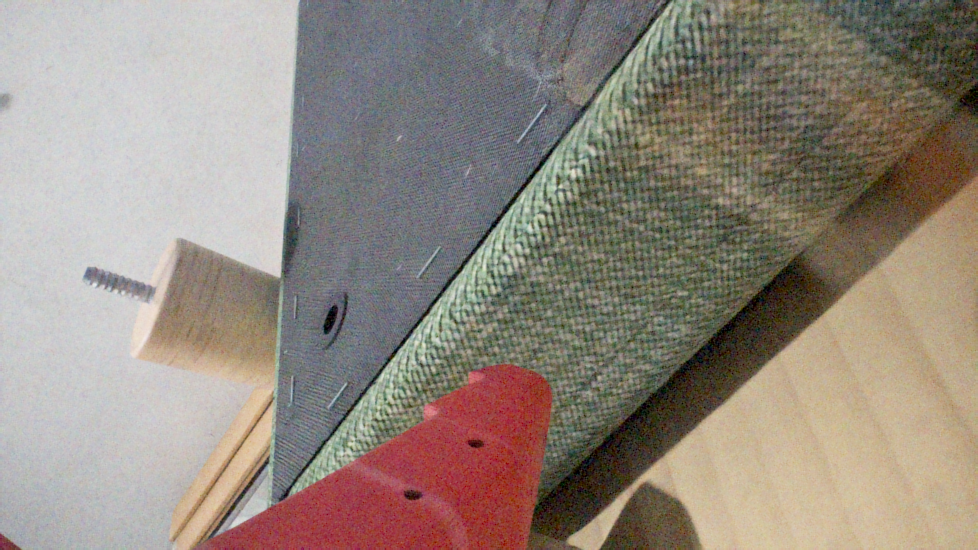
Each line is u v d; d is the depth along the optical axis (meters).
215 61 0.839
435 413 0.087
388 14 0.325
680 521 0.233
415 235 0.228
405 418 0.216
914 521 0.178
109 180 0.908
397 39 0.304
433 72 0.260
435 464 0.076
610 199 0.180
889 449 0.189
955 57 0.169
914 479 0.182
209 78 0.850
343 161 0.309
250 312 0.333
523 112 0.198
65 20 0.791
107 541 1.319
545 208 0.181
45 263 0.964
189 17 0.807
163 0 0.793
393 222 0.245
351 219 0.278
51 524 1.272
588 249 0.188
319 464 0.232
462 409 0.086
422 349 0.204
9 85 0.823
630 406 0.229
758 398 0.225
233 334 0.330
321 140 0.345
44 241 0.945
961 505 0.171
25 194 0.903
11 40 0.795
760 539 0.209
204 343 0.327
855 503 0.191
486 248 0.192
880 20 0.161
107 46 0.813
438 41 0.265
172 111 0.867
